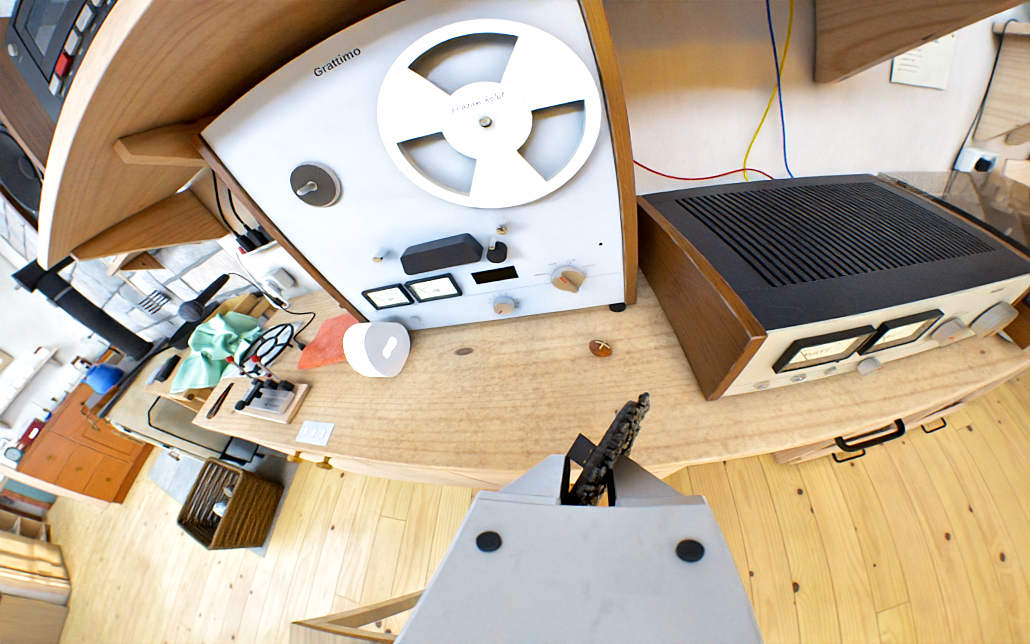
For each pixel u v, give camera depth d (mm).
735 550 473
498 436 287
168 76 110
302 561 720
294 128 208
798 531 434
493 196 246
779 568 383
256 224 586
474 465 267
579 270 325
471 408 324
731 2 191
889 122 238
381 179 255
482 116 189
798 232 208
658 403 261
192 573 656
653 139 397
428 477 564
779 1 164
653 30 256
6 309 725
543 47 143
